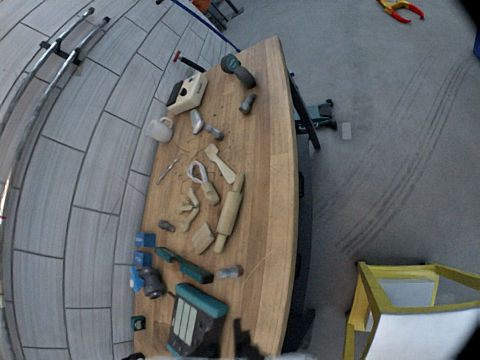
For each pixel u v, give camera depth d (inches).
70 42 17.48
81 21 16.99
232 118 20.41
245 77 18.24
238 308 12.77
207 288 15.41
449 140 20.46
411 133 28.87
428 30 21.85
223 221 15.03
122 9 24.44
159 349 16.42
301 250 34.76
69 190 18.93
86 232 20.10
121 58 25.80
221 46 54.89
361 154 37.84
